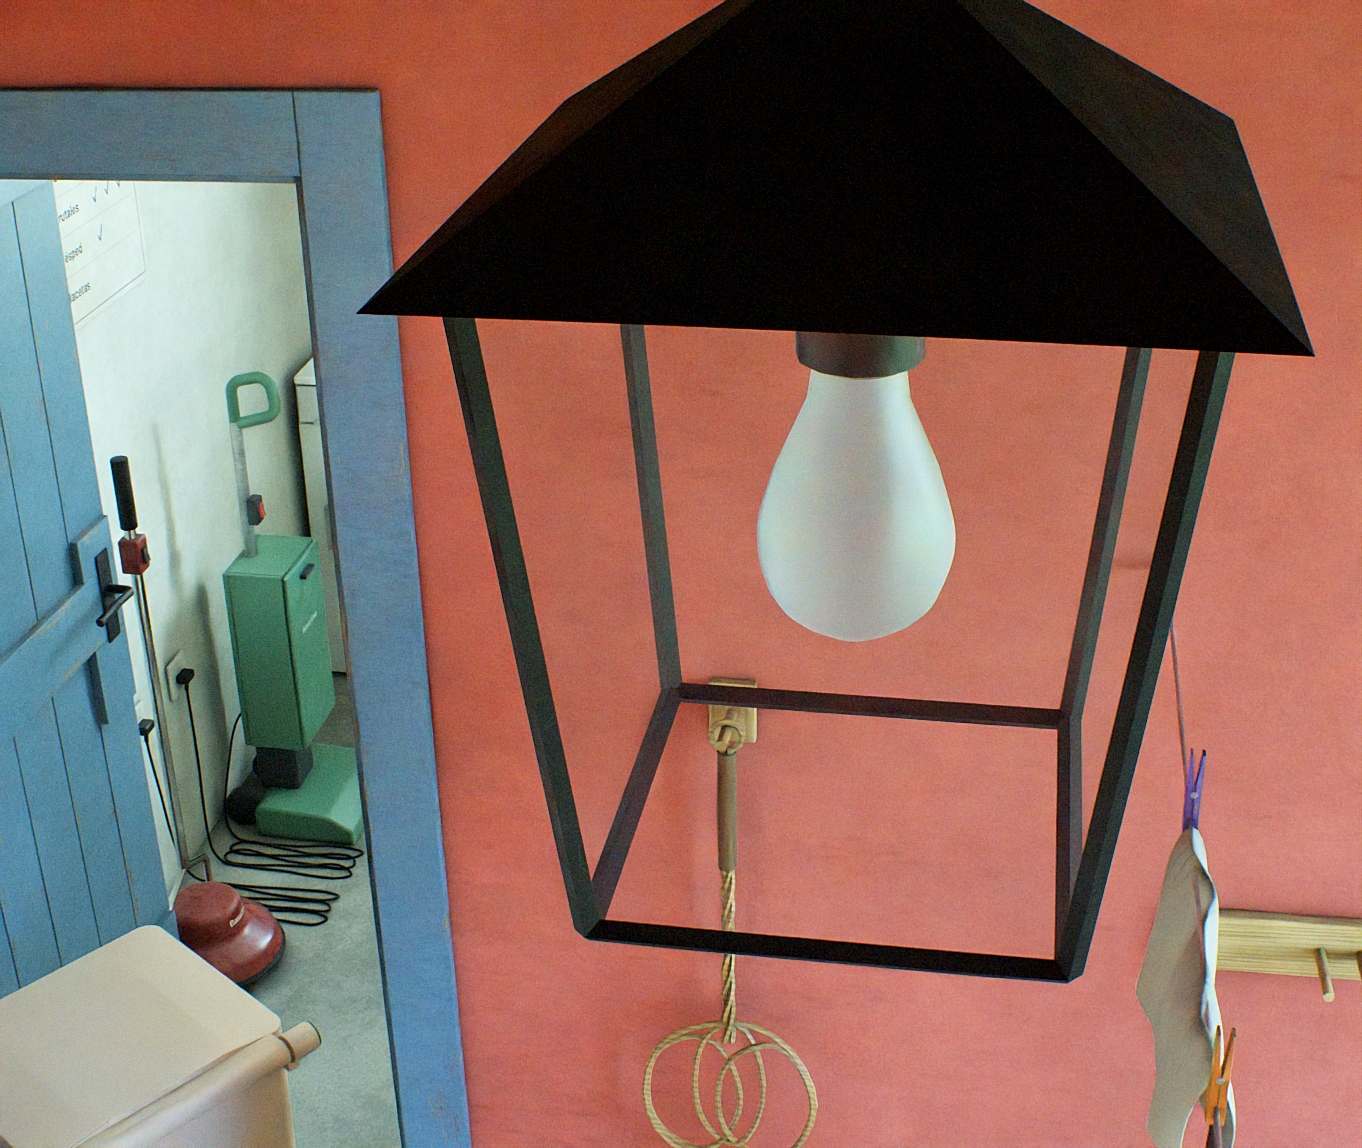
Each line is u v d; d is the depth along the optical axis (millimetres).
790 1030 2238
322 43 1816
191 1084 2762
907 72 456
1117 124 468
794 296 429
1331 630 1895
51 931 3329
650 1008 2260
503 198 452
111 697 3459
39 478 3183
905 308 423
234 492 4561
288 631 4302
